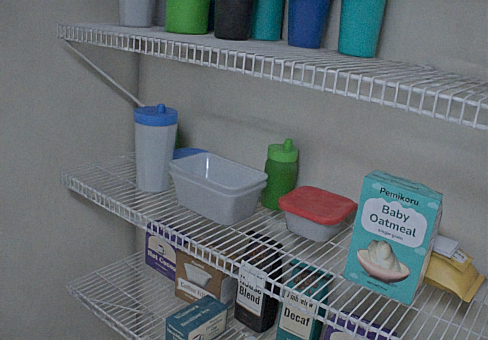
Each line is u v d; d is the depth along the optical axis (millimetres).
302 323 983
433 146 820
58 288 1238
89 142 1196
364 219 707
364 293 974
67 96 1102
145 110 967
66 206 1191
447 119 513
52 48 1029
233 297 1154
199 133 1171
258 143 1064
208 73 1111
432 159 826
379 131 879
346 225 951
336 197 915
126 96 1252
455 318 855
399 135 856
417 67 793
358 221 714
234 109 1086
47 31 1005
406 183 680
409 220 662
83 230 1259
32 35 978
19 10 933
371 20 754
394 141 865
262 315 1049
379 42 840
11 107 988
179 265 1144
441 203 664
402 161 863
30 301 1169
